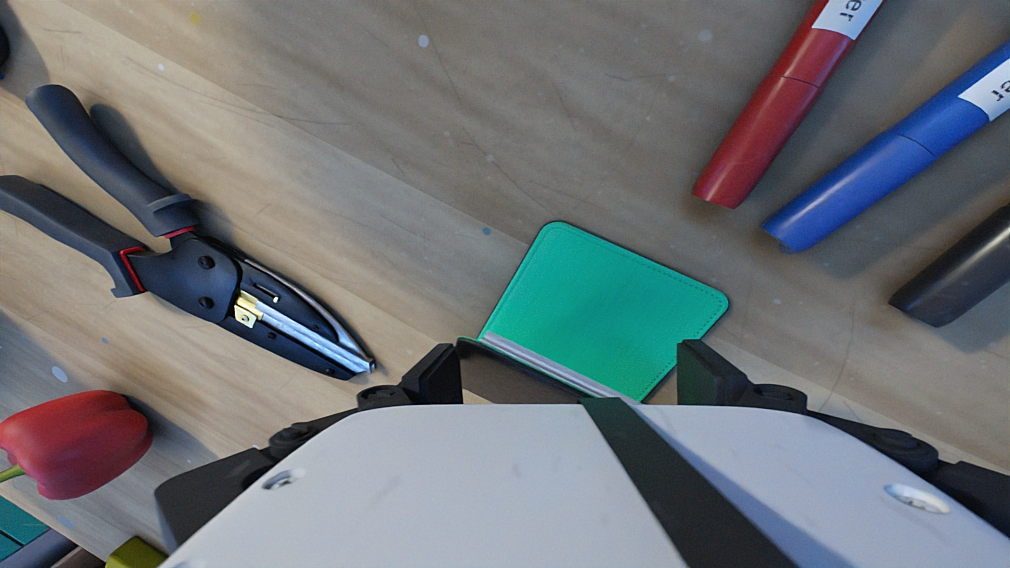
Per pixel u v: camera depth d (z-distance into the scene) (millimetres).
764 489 51
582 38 156
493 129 178
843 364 177
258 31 189
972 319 158
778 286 172
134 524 424
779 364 184
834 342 175
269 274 233
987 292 138
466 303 215
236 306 248
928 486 53
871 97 141
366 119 191
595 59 158
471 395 239
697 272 178
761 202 162
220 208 234
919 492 52
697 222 171
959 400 170
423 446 66
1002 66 118
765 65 145
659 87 156
